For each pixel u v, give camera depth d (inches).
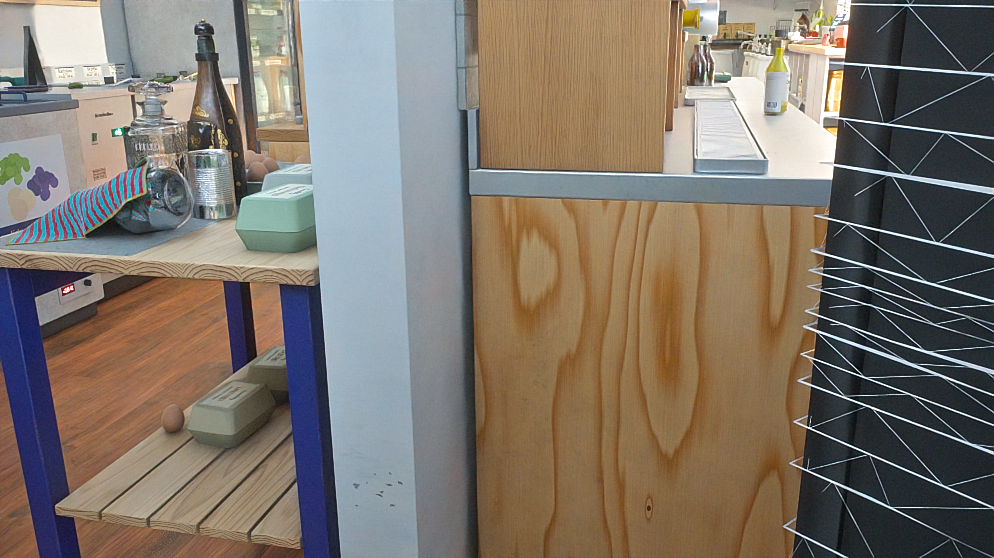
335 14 37.95
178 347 119.35
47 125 119.90
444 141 45.99
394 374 42.50
